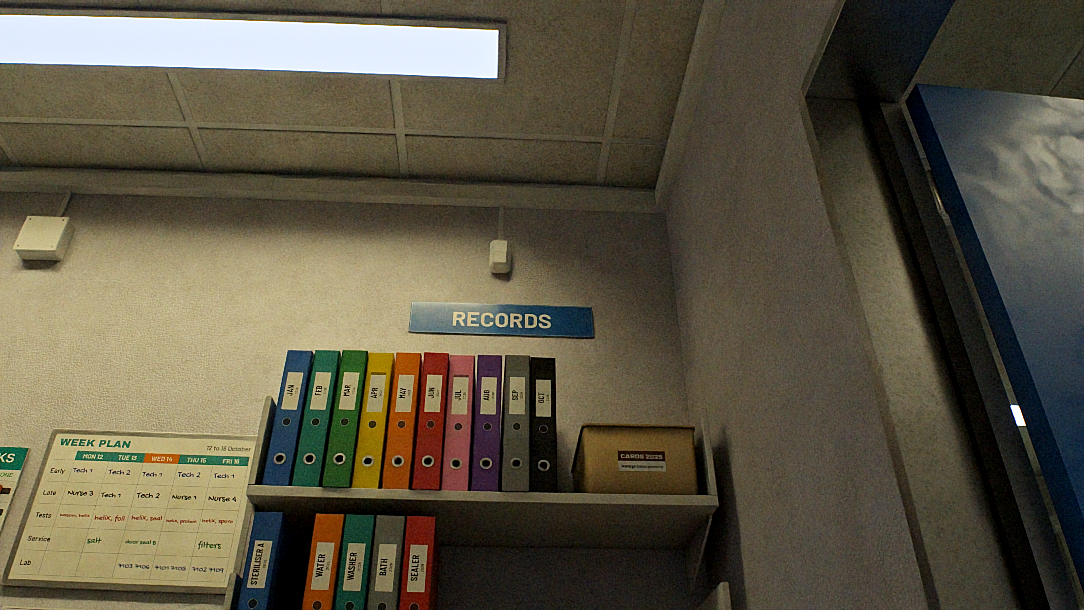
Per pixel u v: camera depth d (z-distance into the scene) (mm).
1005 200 1144
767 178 1507
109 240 2270
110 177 2358
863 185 1203
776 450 1411
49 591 1723
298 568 1684
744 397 1607
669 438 1707
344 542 1525
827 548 1176
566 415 2044
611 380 2109
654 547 1845
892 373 1018
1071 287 1062
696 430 1769
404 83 2148
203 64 2073
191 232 2303
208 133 2295
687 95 2060
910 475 939
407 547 1527
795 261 1350
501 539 1794
